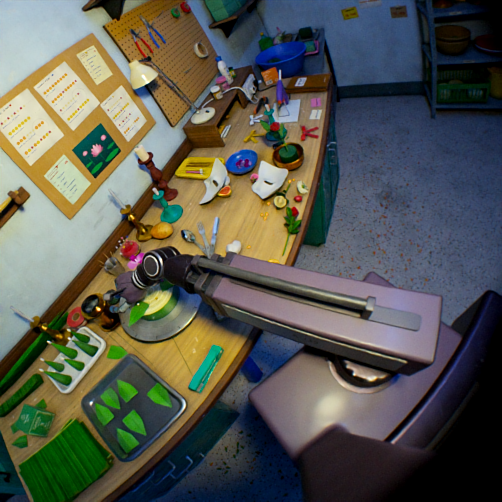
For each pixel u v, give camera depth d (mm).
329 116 799
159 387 536
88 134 984
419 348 105
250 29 1702
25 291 911
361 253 954
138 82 938
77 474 398
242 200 847
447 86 653
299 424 215
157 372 581
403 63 1024
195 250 832
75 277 1011
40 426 560
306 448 174
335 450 94
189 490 623
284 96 990
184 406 444
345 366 209
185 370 541
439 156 744
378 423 126
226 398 947
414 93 1074
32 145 874
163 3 1126
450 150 677
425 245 642
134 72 934
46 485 390
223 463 667
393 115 1202
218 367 495
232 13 1250
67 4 884
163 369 579
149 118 1137
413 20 736
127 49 1030
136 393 556
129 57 1039
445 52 571
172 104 1192
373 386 169
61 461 448
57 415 613
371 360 164
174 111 1203
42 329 812
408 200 847
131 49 1041
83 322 864
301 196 677
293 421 226
